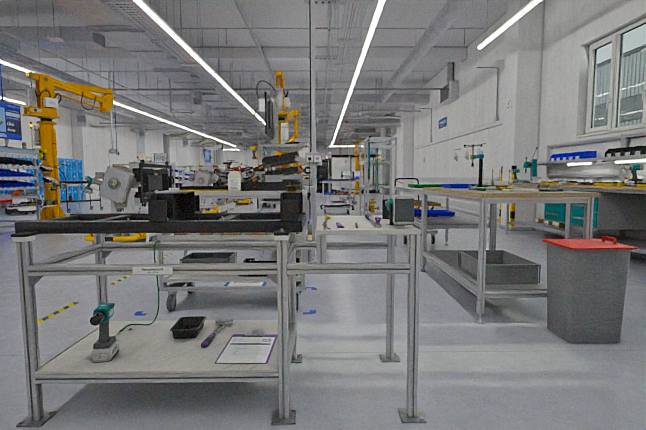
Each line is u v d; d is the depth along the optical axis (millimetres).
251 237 3070
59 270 1665
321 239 1666
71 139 17378
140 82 15094
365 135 25819
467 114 11127
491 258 3548
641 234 5108
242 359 1785
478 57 10335
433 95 14459
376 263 1678
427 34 8161
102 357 1771
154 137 26070
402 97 15013
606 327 2482
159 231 1724
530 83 7408
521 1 7280
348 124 20666
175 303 3197
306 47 11042
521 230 7640
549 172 7154
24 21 9178
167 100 17373
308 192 5005
